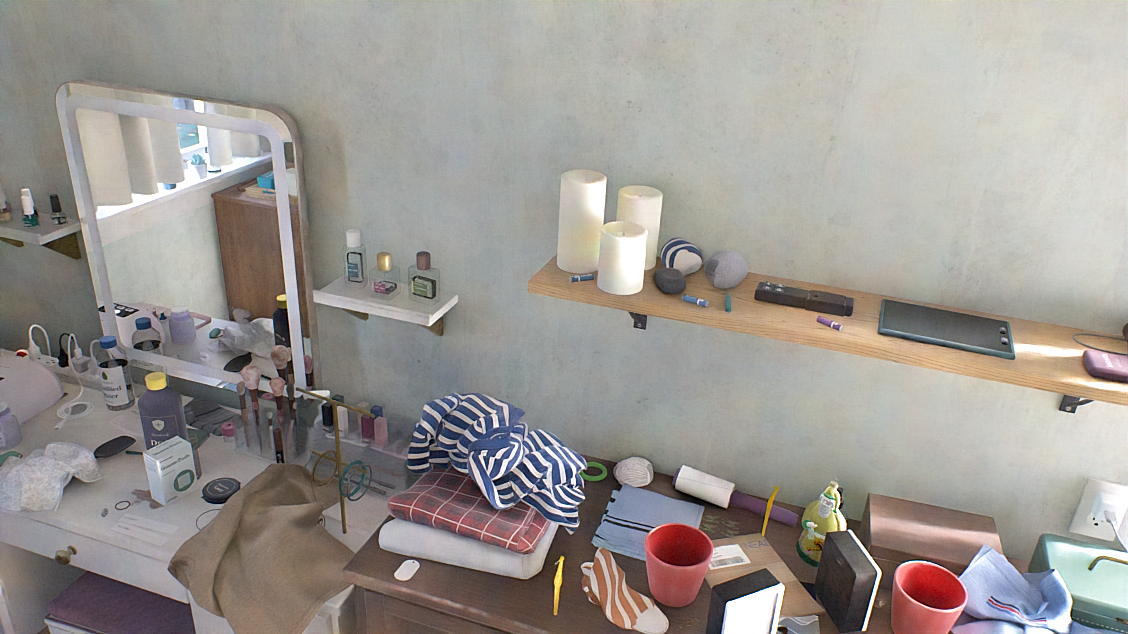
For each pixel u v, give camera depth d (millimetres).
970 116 1289
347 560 1558
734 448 1652
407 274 1739
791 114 1372
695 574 1329
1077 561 1390
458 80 1534
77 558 1678
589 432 1749
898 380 1491
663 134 1452
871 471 1577
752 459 1649
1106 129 1238
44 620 1857
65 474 1703
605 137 1488
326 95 1634
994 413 1459
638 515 1552
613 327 1633
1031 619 1318
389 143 1632
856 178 1378
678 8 1363
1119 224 1282
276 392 1814
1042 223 1315
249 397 2028
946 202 1348
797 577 1446
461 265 1688
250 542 1571
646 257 1468
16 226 1917
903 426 1522
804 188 1412
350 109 1630
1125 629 1307
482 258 1666
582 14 1416
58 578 1985
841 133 1358
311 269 1756
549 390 1739
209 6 1640
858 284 1446
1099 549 1421
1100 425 1409
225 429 1879
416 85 1565
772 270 1485
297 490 1704
